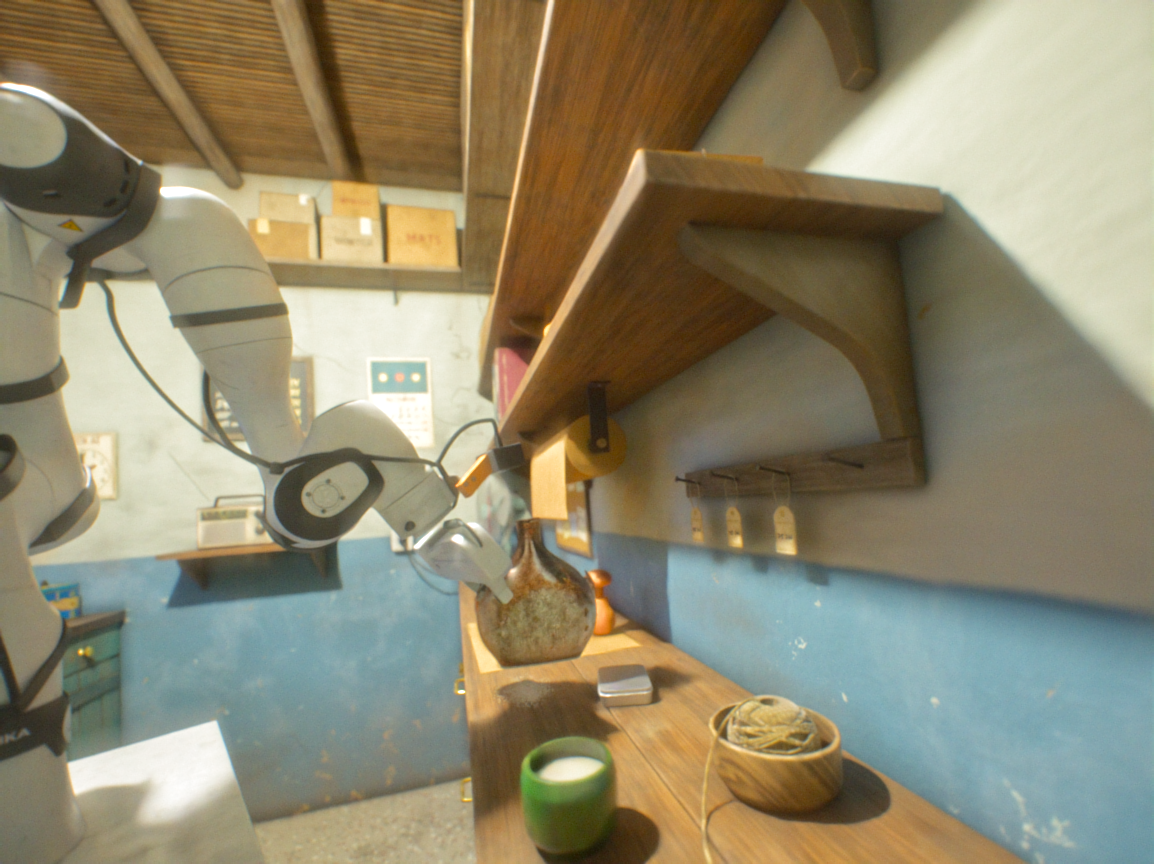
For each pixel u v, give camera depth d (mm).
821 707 534
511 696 700
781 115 543
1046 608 324
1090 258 292
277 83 1601
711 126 681
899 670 436
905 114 401
